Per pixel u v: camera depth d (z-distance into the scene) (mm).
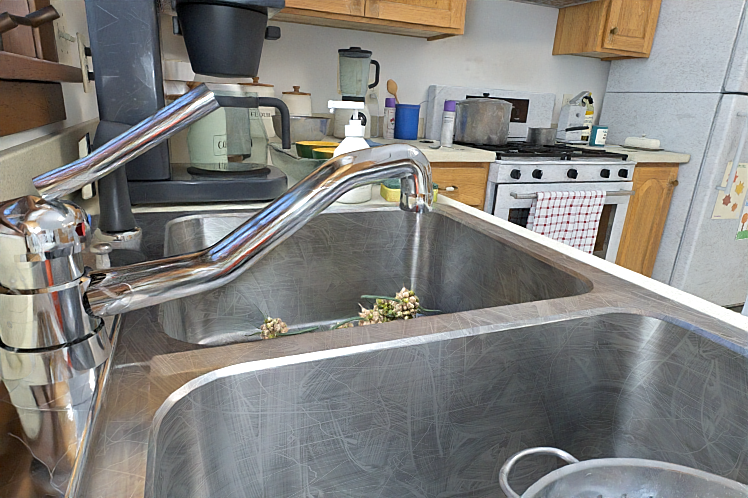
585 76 2668
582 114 2519
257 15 702
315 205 285
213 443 294
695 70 2220
